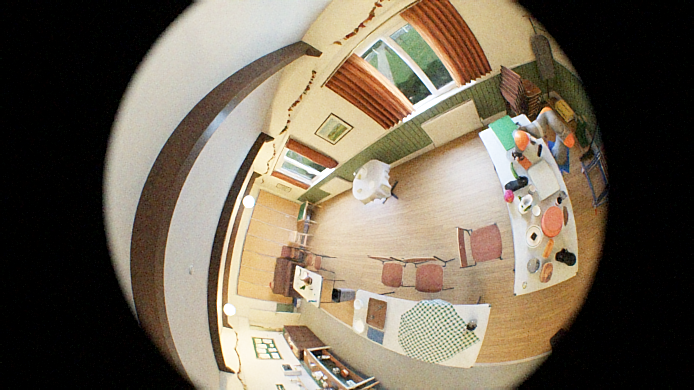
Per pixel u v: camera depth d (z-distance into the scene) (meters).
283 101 2.040
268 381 0.792
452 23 0.581
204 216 1.104
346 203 4.550
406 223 2.644
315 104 2.126
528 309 0.469
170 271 0.354
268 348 2.034
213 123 0.477
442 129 2.137
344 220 4.297
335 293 2.823
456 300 1.385
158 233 0.194
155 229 0.182
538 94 0.484
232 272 3.633
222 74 0.433
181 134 0.321
